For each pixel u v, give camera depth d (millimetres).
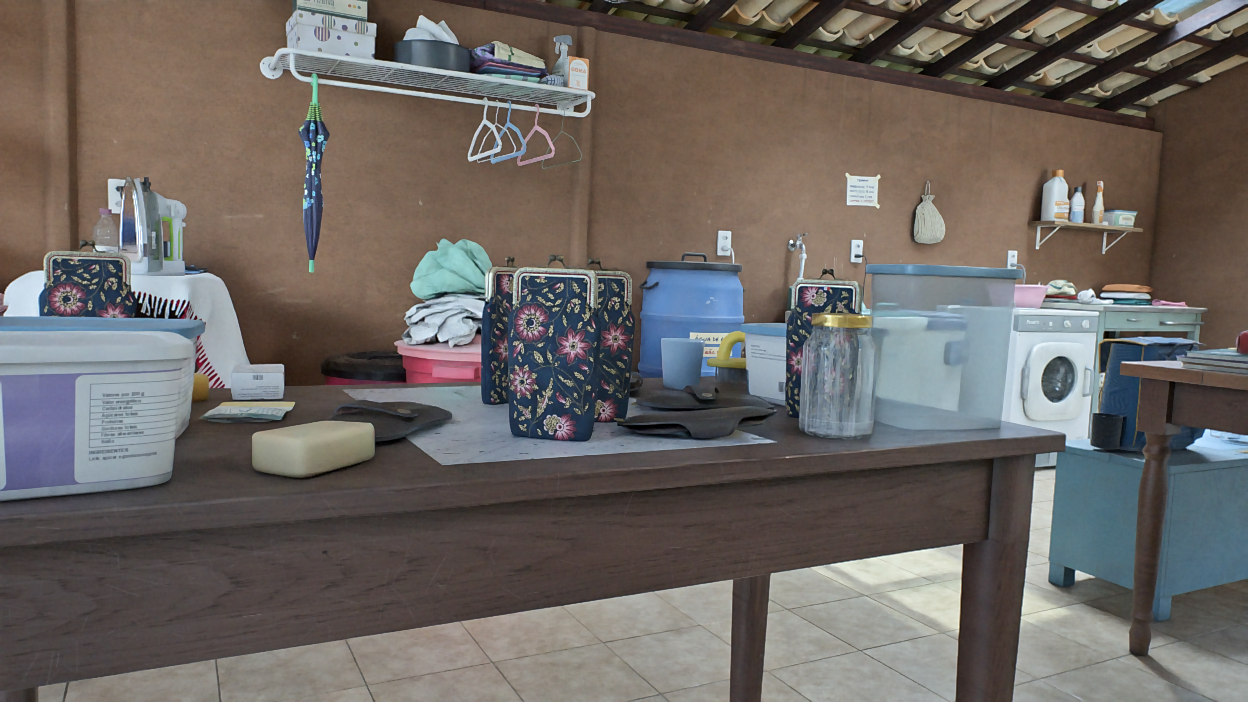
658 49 3985
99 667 611
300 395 1084
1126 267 5711
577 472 726
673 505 819
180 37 3105
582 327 839
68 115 2953
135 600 618
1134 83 5522
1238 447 2830
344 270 3439
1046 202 5145
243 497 608
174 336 674
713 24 4255
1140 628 2276
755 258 4342
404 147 3502
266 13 3225
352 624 690
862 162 4601
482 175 3660
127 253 2427
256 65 3226
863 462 871
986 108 4985
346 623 688
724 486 844
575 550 776
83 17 2967
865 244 4663
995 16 4568
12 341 609
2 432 566
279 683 1956
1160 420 2210
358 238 3452
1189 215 5609
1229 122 5394
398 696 1917
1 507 561
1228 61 5343
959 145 4914
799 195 4431
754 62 4231
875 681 2076
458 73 3234
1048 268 5358
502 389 1066
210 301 2120
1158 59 5219
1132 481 2580
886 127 4655
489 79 3291
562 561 771
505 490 697
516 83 3341
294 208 3333
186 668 2011
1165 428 2202
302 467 659
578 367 839
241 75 3206
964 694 1063
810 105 4410
